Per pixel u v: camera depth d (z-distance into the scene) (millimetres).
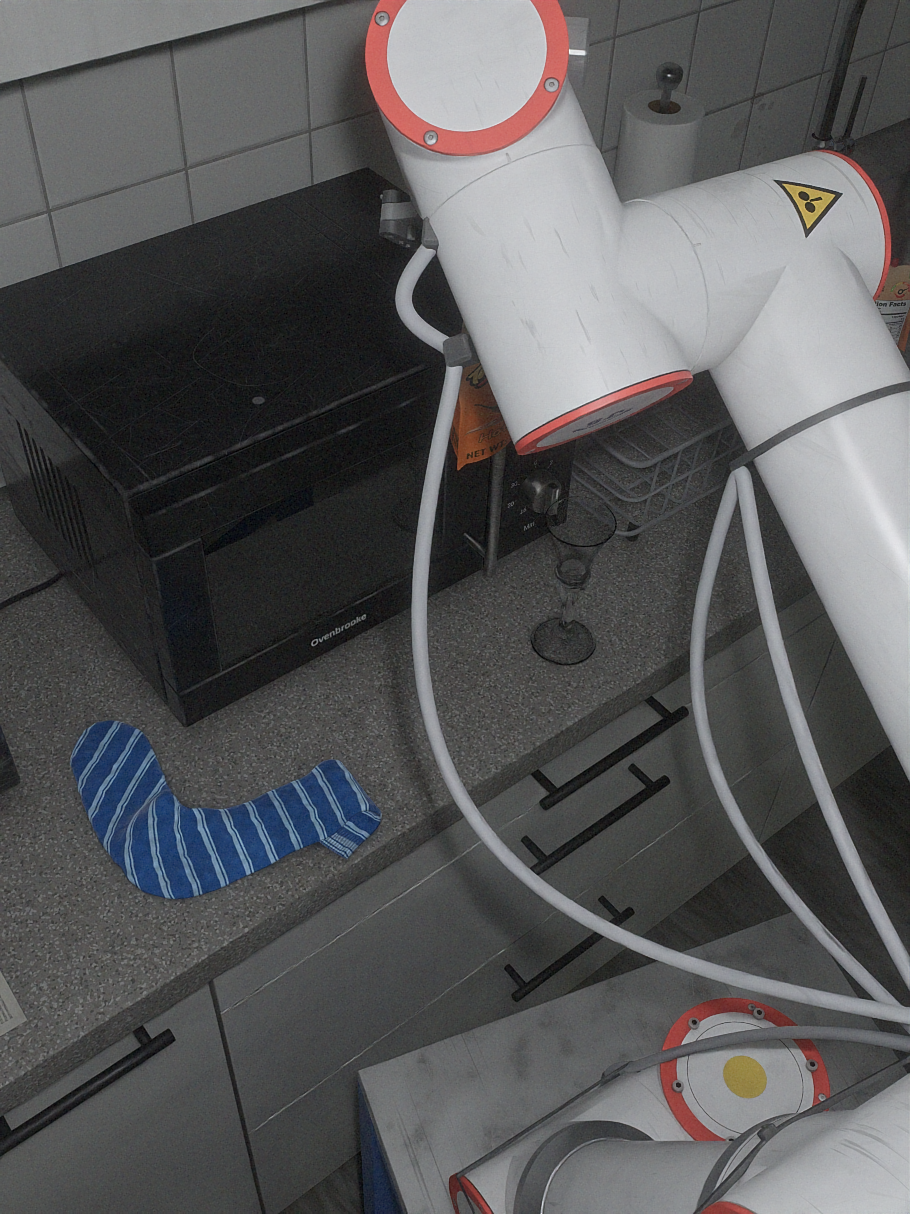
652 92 1544
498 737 1133
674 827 1638
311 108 1310
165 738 1119
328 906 1143
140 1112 1150
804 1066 858
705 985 1126
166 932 986
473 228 492
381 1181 1164
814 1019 1107
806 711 1701
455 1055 1073
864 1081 534
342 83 1316
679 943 2002
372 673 1181
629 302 488
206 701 1104
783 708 1631
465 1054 1074
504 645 1212
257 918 998
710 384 1488
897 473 509
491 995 1574
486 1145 1021
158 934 985
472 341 521
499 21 478
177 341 1083
